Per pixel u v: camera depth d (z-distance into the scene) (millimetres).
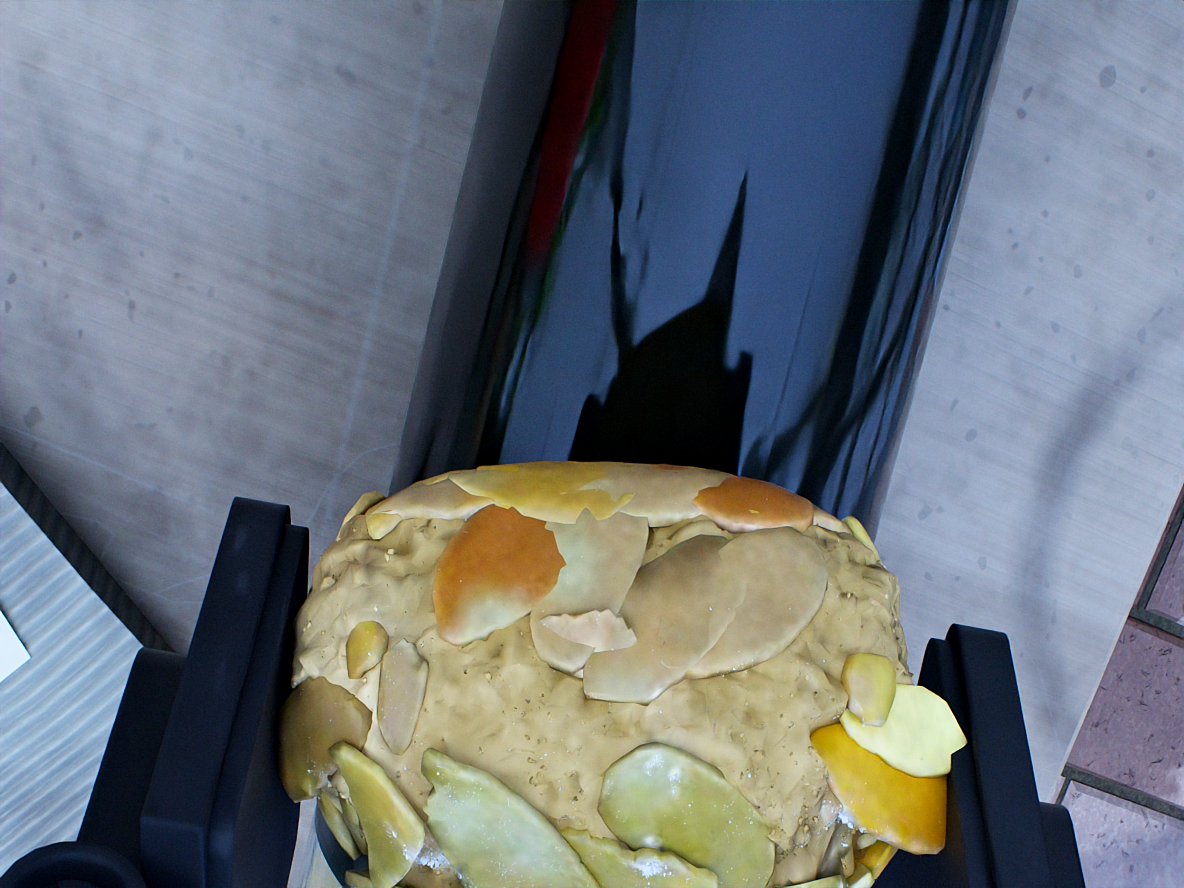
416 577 160
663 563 159
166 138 266
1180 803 1409
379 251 277
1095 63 279
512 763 153
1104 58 279
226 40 261
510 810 152
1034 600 316
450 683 155
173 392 282
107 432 283
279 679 161
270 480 289
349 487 292
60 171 266
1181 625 1348
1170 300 296
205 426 284
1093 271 293
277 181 270
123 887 140
